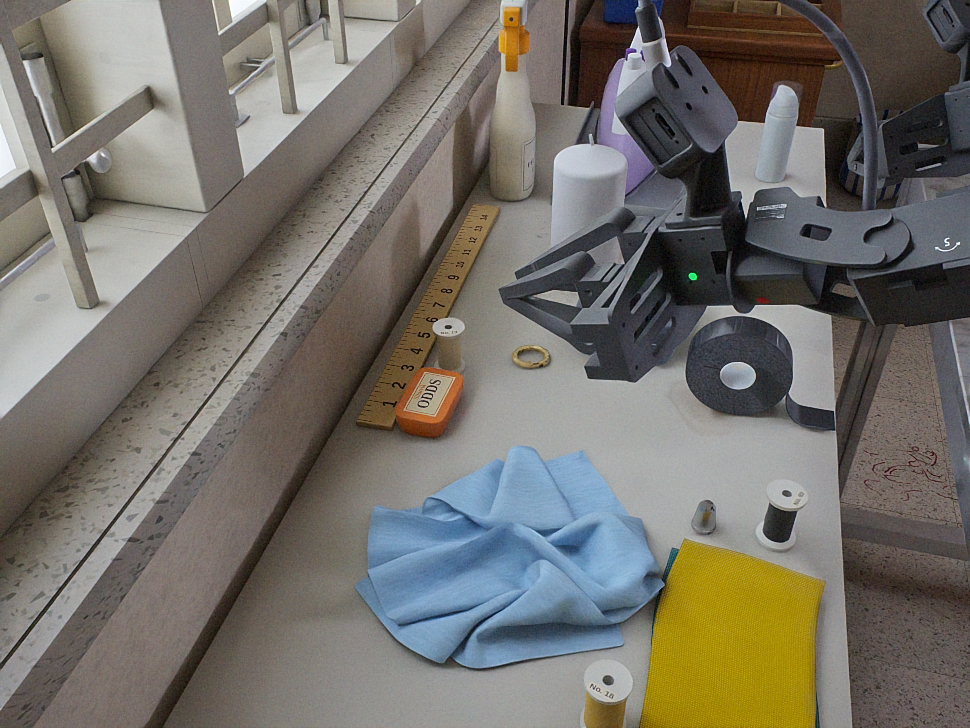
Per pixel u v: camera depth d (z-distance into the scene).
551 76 1.579
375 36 0.940
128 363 0.591
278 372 0.648
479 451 0.758
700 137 0.424
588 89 1.754
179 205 0.659
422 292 0.947
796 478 0.736
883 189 2.609
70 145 0.542
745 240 0.450
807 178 1.132
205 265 0.664
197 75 0.618
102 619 0.486
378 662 0.606
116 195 0.668
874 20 2.546
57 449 0.537
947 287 0.407
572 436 0.771
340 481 0.733
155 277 0.606
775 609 0.631
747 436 0.771
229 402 0.589
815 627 0.620
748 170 1.145
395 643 0.617
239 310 0.668
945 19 0.714
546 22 1.466
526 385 0.823
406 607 0.629
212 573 0.638
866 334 1.305
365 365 0.878
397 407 0.768
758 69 1.655
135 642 0.556
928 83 2.608
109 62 0.603
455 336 0.807
